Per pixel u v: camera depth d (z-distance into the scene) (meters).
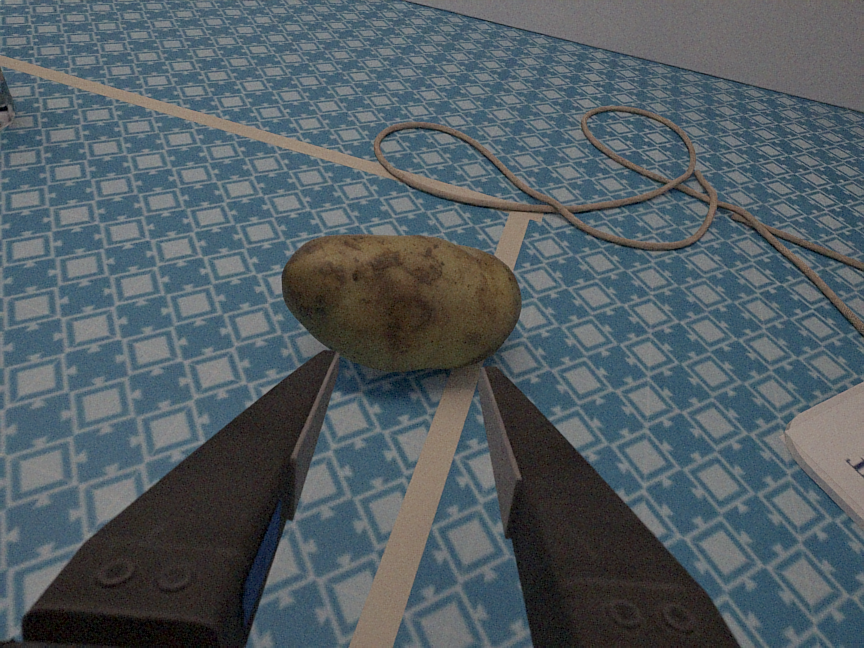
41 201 0.299
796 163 0.444
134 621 0.067
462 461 0.222
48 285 0.259
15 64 0.398
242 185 0.332
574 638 0.073
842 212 0.398
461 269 0.219
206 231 0.299
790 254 0.346
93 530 0.186
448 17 0.581
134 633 0.068
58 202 0.300
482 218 0.339
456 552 0.196
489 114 0.437
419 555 0.194
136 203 0.308
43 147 0.333
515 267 0.310
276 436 0.112
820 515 0.225
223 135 0.367
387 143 0.387
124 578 0.071
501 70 0.501
